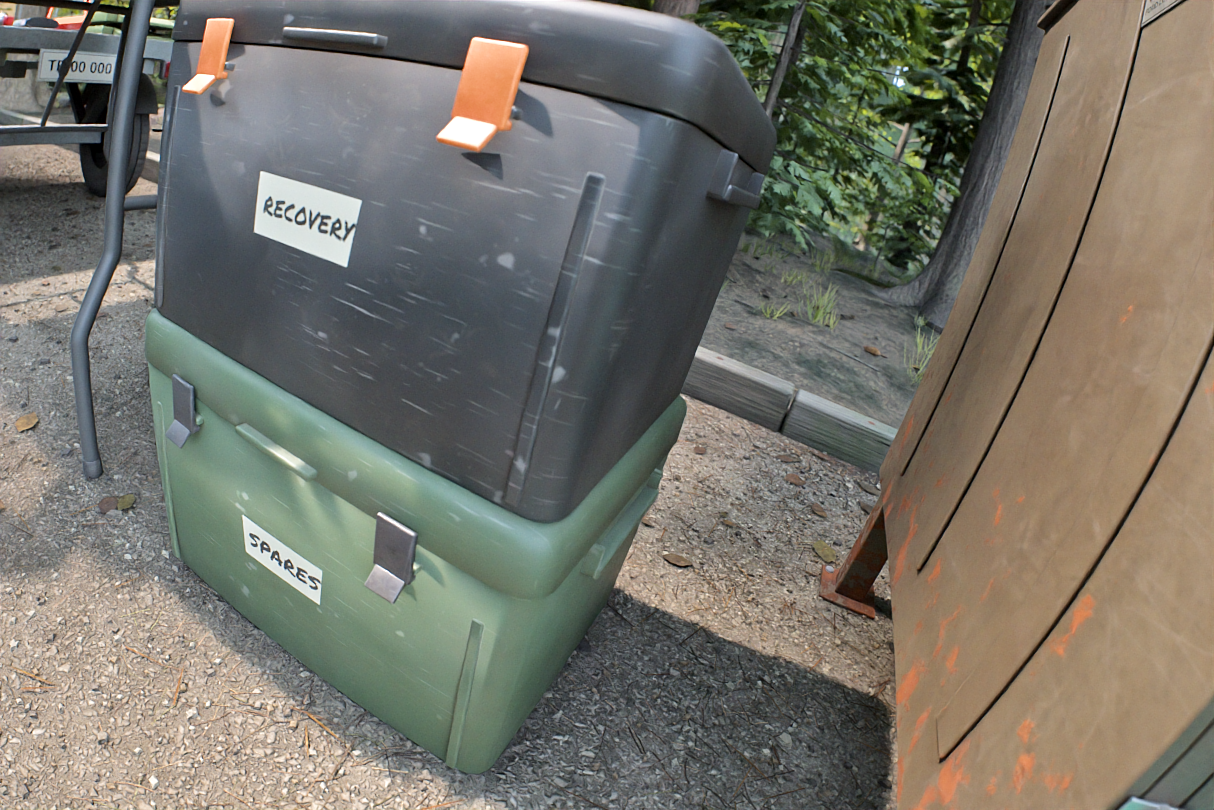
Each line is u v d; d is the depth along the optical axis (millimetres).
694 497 1084
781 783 550
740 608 821
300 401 412
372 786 429
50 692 352
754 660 726
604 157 286
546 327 320
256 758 407
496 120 284
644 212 293
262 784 387
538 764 507
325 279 369
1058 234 459
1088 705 205
